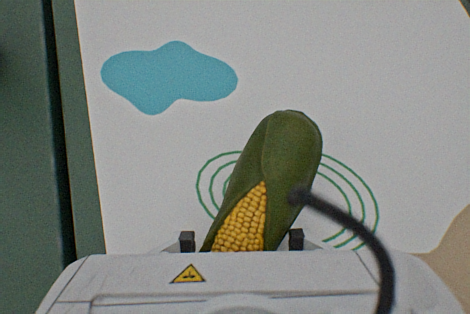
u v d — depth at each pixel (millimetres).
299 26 350
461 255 271
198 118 315
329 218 86
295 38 345
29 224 286
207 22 353
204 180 295
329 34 346
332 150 303
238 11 358
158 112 318
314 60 336
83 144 310
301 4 360
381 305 97
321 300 160
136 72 333
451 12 354
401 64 333
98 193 294
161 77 331
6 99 327
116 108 320
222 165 299
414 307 147
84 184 297
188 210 286
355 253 193
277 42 344
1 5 367
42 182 298
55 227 285
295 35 346
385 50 339
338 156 301
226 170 298
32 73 337
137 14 358
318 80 328
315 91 324
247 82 328
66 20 359
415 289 159
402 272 174
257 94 323
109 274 182
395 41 342
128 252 275
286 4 360
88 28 352
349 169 297
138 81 330
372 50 339
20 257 277
